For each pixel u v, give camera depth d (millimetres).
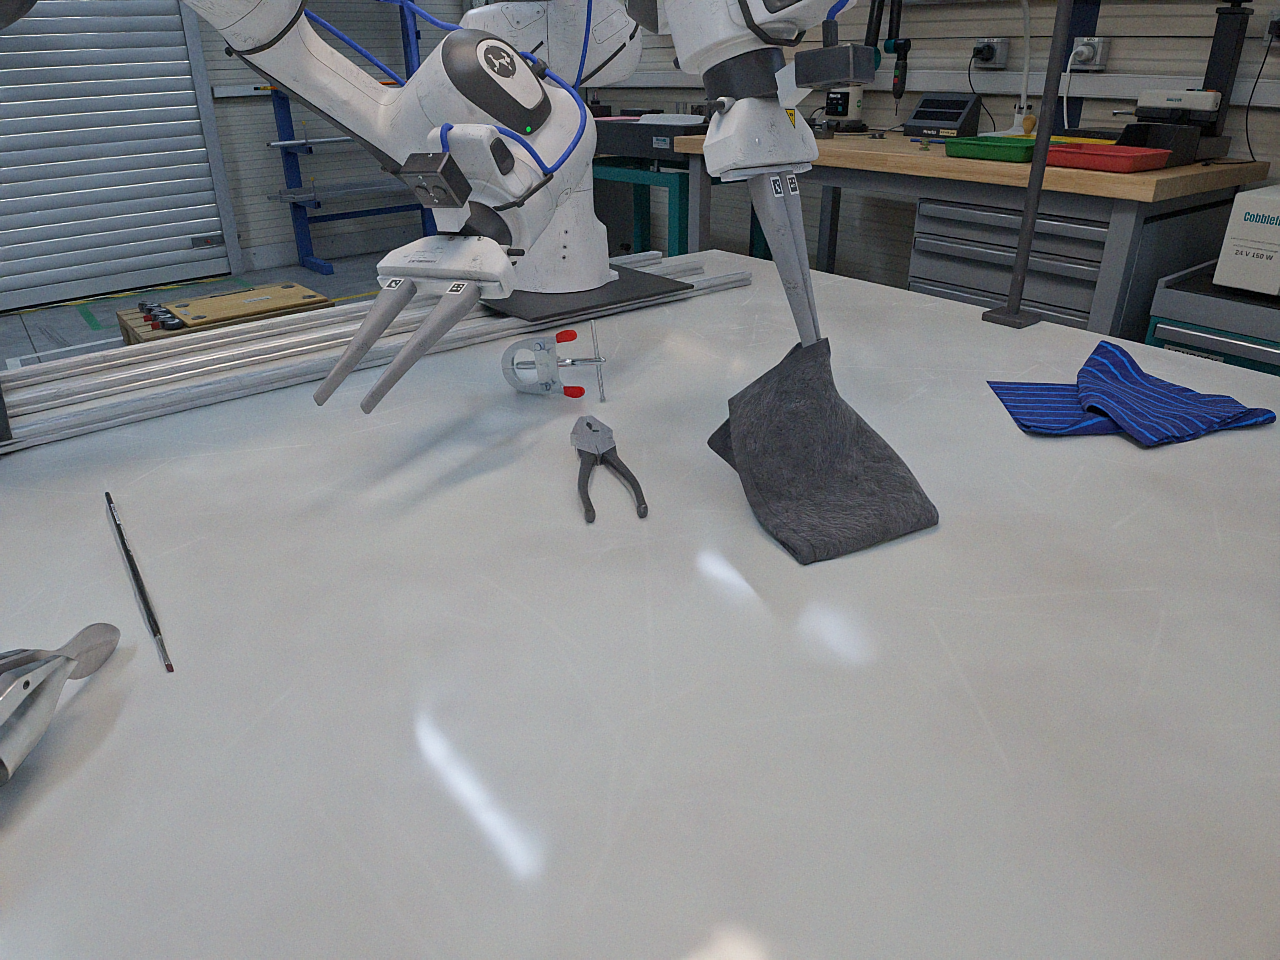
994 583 564
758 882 357
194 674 486
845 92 2359
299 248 4994
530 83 736
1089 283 1571
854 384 925
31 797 398
